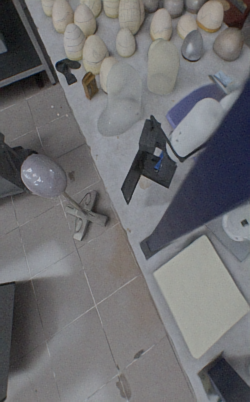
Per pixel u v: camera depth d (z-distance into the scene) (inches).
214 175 4.51
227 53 39.20
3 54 68.40
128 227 28.39
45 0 43.66
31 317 48.32
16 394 43.16
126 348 45.96
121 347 46.03
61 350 45.91
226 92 37.37
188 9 45.80
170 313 24.54
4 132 67.95
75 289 50.45
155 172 23.90
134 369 44.57
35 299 49.71
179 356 22.99
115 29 44.22
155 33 41.05
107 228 55.95
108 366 44.80
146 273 26.19
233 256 26.88
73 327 47.51
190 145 13.23
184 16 42.06
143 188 30.52
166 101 36.69
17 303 49.42
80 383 43.75
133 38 39.78
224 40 38.61
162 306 24.82
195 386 22.01
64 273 51.82
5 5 78.56
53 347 46.12
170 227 10.62
